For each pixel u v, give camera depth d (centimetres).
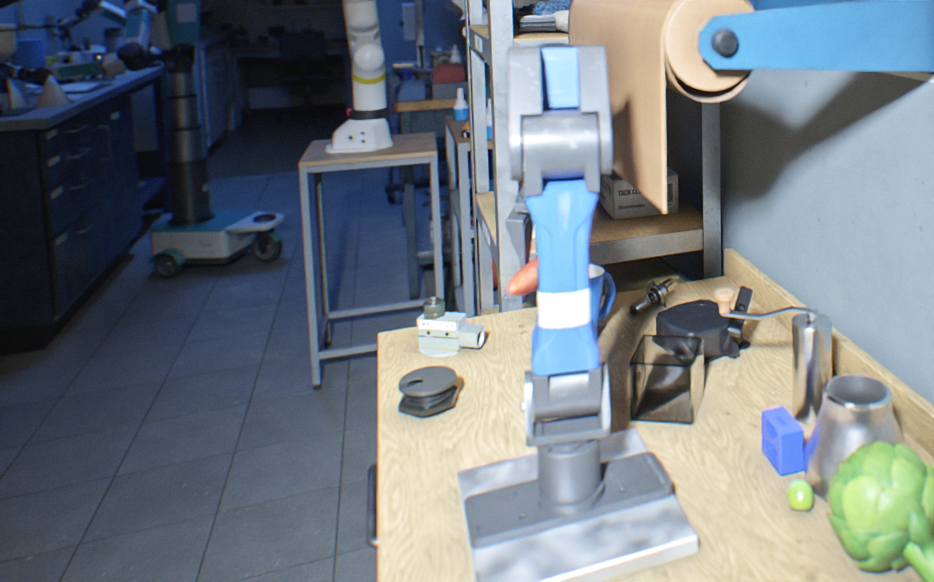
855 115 109.3
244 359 302.8
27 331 309.4
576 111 75.1
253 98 816.9
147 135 491.1
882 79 103.0
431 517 82.7
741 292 114.3
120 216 387.4
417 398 100.9
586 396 80.4
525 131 72.2
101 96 363.0
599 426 80.8
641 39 88.2
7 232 303.2
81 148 342.4
